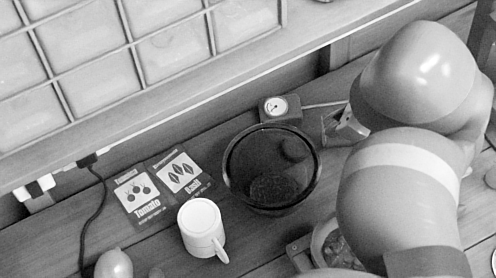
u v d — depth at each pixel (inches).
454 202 37.26
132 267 54.25
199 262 55.90
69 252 56.88
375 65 43.39
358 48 65.47
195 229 53.25
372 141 38.42
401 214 35.65
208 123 63.59
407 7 64.14
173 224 57.48
